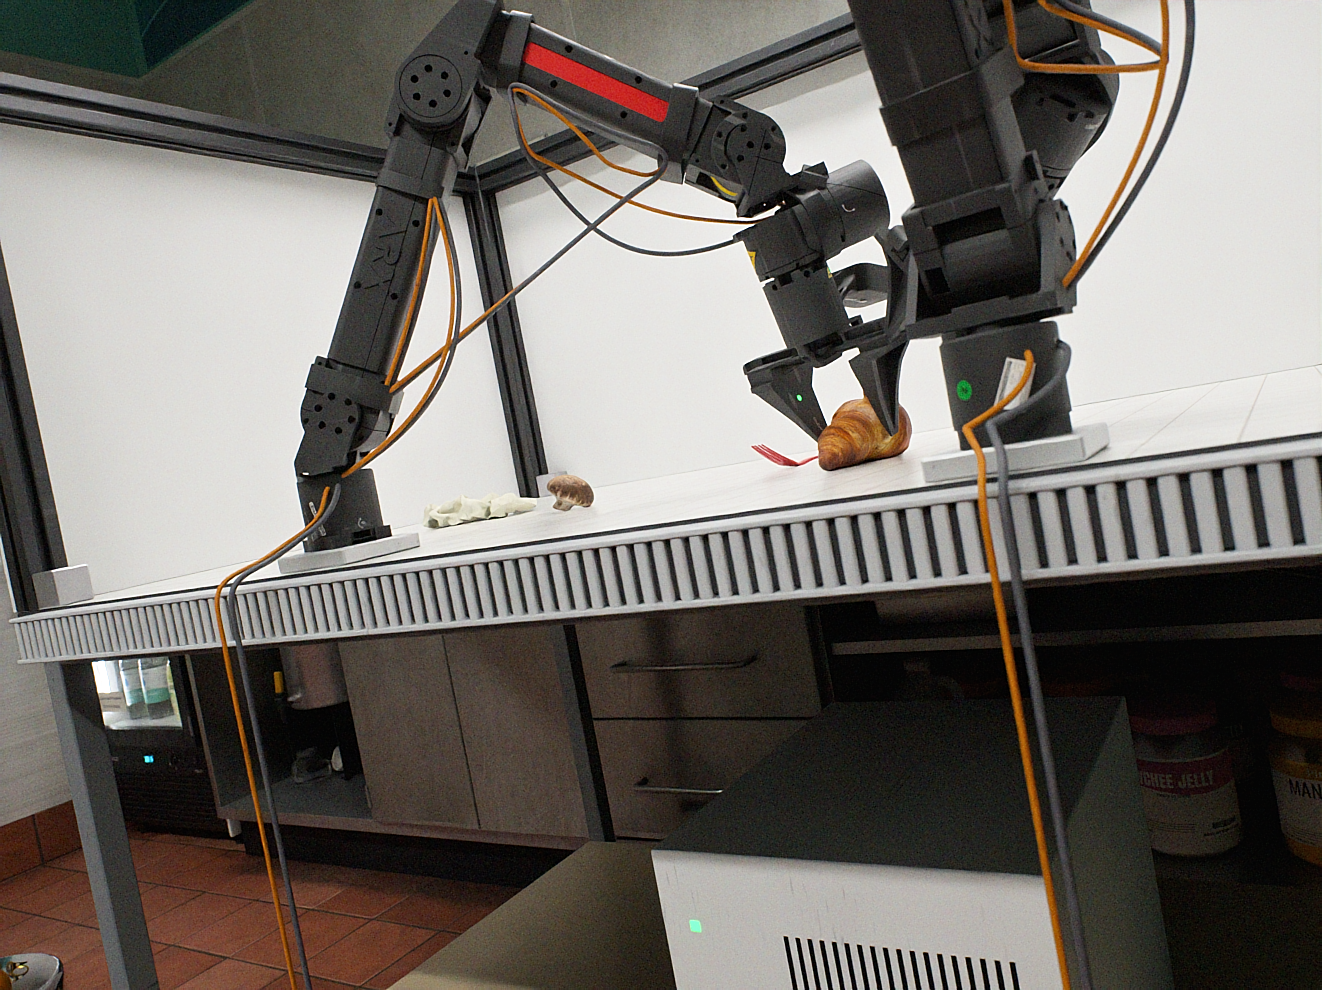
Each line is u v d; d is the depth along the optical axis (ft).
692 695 5.717
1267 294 3.750
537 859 6.892
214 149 4.193
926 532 1.620
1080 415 3.239
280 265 4.453
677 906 2.709
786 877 2.520
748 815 2.848
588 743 5.575
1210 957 3.485
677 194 4.977
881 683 5.831
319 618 2.411
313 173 4.678
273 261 4.424
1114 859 2.797
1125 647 6.364
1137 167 3.918
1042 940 2.203
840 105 4.495
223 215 4.244
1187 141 3.820
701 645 5.639
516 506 3.714
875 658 5.808
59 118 3.589
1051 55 2.132
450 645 6.737
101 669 9.945
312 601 2.432
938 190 1.734
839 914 2.456
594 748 5.613
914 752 3.106
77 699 3.360
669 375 5.134
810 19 7.158
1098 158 3.985
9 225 3.517
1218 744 4.729
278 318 4.405
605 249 5.237
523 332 5.586
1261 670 5.489
